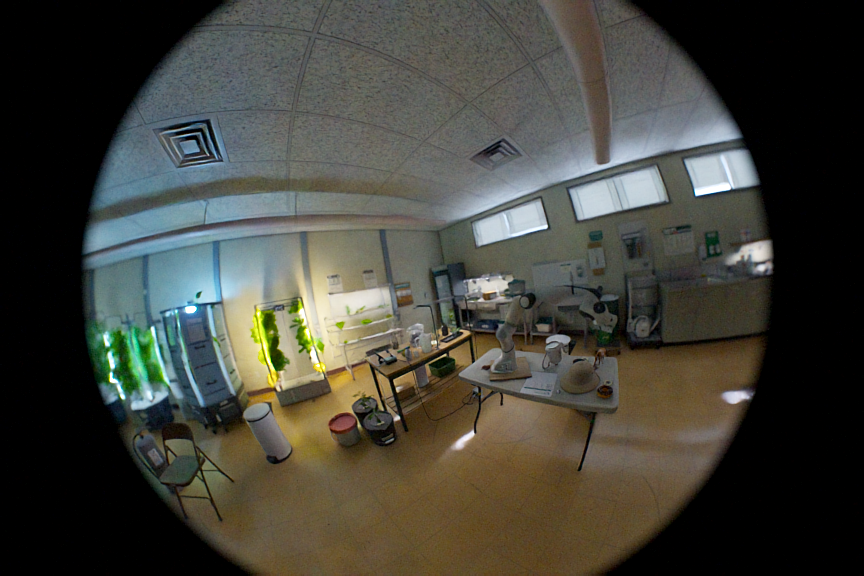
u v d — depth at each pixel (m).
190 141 0.394
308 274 3.073
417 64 0.662
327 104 0.820
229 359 1.575
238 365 2.004
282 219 1.667
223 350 1.478
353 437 1.377
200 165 0.642
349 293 3.603
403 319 4.344
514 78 0.752
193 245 1.610
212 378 1.139
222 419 1.029
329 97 0.766
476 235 4.472
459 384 2.369
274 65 0.357
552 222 2.946
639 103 0.499
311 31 0.264
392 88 0.835
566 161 1.887
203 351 1.135
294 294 2.902
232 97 0.376
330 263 3.408
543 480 0.664
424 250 4.979
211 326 1.358
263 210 1.850
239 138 0.702
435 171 2.125
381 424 1.416
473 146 1.663
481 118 1.229
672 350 1.009
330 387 2.462
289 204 1.990
